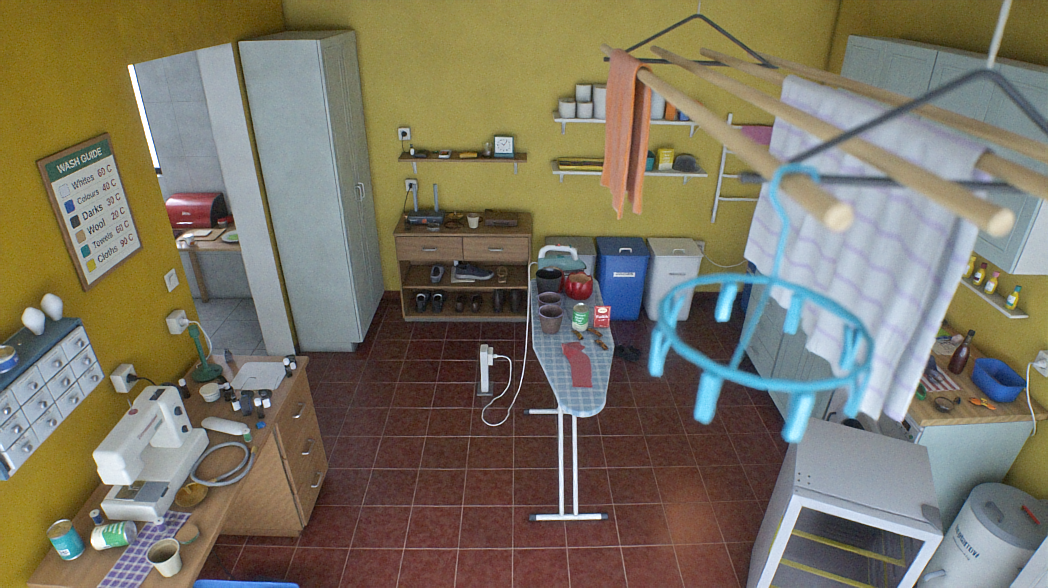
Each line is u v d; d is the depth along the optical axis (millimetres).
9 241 1582
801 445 2040
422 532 2689
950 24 2653
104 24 1958
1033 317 2218
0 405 1365
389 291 4640
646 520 2777
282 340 3865
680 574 2511
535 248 4502
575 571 2521
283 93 3128
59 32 1741
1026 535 1916
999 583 1997
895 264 738
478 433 3306
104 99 1986
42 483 1695
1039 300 2188
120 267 2109
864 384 485
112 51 2013
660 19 3703
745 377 463
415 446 3199
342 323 3882
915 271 679
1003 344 2381
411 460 3103
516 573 2507
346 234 3572
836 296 855
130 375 2091
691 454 3182
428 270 4431
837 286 850
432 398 3575
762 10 3683
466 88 3890
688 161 4002
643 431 3346
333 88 3262
